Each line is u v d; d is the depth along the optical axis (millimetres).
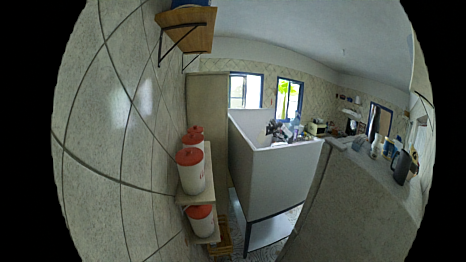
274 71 2693
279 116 6215
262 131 1775
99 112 91
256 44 2395
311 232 466
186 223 628
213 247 1014
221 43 2206
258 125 2174
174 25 313
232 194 2226
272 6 999
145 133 285
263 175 878
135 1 98
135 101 221
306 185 1124
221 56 2297
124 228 115
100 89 86
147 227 206
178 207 539
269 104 2909
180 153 517
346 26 775
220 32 1914
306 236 496
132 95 204
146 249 162
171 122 571
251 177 857
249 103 5586
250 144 871
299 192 1118
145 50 230
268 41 2294
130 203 163
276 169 901
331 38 1278
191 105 996
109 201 96
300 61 2784
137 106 234
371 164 263
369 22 407
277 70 2704
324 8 704
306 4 777
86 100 53
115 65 117
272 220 1734
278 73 2733
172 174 530
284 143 2644
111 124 129
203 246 1058
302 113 3268
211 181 622
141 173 241
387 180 168
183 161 468
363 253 151
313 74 3006
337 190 358
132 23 127
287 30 1573
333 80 3296
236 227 1847
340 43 1277
